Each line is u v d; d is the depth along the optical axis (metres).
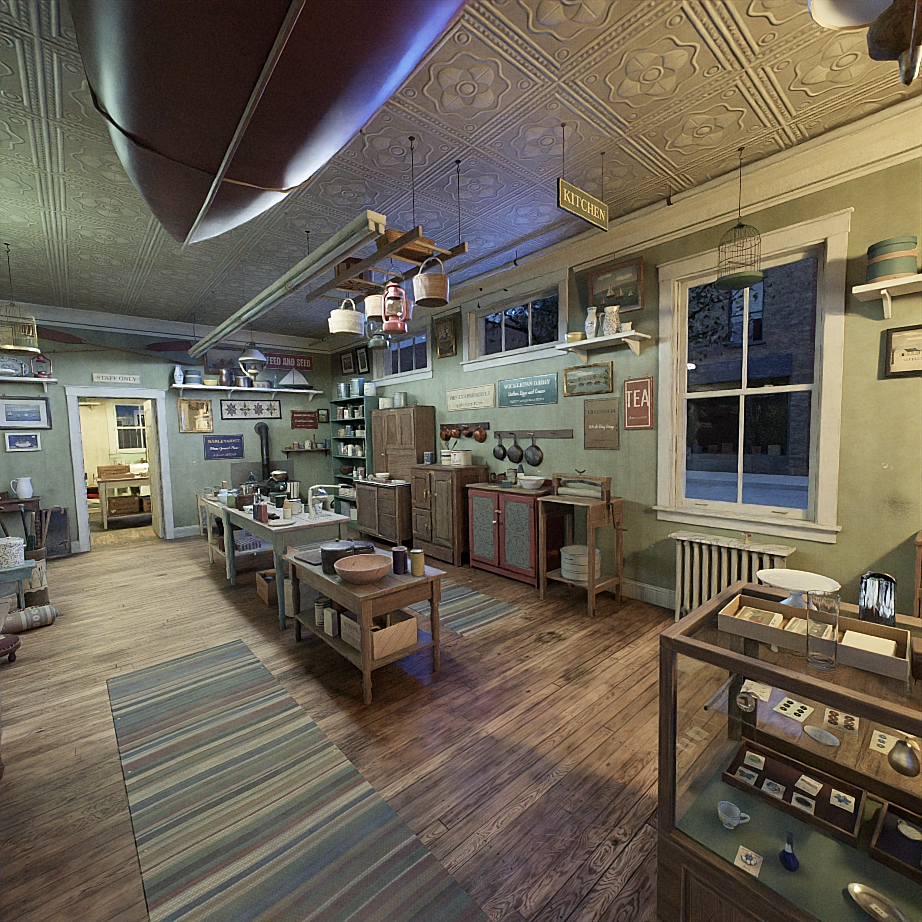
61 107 2.194
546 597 3.880
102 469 7.519
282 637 3.221
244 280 4.688
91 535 6.779
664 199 3.037
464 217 3.411
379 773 1.914
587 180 2.939
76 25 1.176
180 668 2.810
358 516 6.155
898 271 2.312
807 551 2.889
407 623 2.617
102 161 2.628
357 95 1.275
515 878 1.453
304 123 1.365
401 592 2.516
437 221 3.466
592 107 2.272
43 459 5.532
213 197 1.738
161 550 5.787
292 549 5.695
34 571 3.900
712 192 3.074
